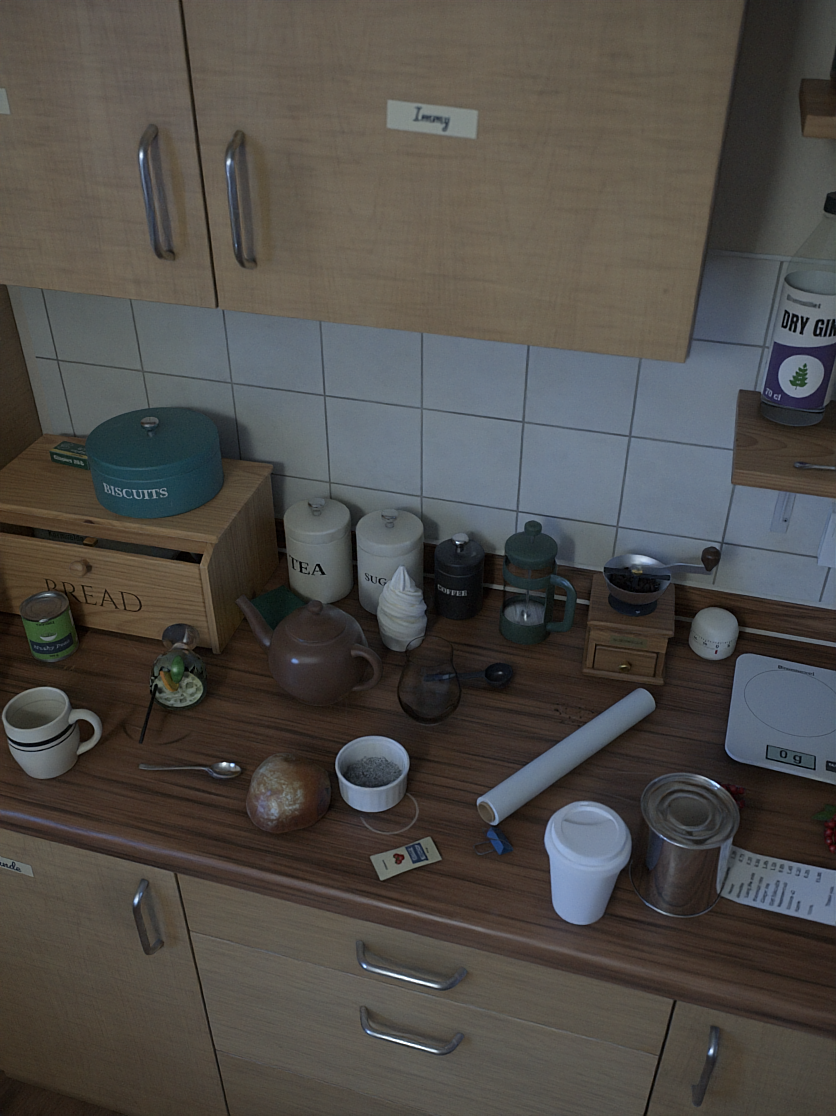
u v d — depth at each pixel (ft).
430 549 5.170
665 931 3.537
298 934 3.999
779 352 3.853
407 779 4.112
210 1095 5.055
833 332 3.729
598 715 4.277
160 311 4.857
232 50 3.043
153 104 3.206
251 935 4.100
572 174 2.972
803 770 4.074
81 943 4.537
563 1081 4.067
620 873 3.738
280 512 5.352
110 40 3.129
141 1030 4.860
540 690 4.552
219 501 4.708
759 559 4.711
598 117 2.865
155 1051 4.947
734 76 2.771
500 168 3.020
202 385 5.031
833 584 4.677
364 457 5.005
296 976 4.183
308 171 3.188
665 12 2.675
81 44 3.161
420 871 3.741
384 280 3.325
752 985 3.370
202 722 4.375
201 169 3.301
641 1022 3.693
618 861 3.330
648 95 2.798
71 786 4.073
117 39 3.121
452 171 3.064
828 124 3.061
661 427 4.474
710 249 3.985
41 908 4.458
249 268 3.391
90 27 3.123
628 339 3.207
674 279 3.061
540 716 4.415
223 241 3.407
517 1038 3.983
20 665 4.676
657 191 2.933
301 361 4.796
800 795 4.051
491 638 4.852
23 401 5.294
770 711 4.354
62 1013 4.997
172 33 3.064
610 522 4.822
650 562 4.582
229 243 3.405
